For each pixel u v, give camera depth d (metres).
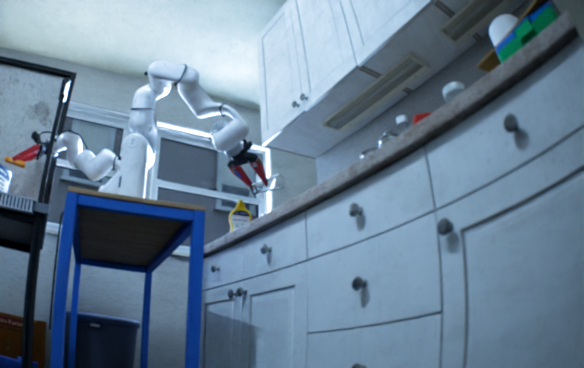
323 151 2.150
